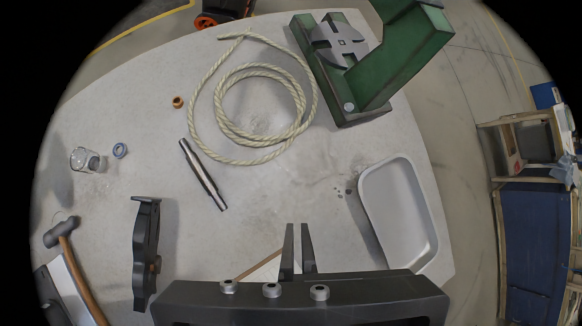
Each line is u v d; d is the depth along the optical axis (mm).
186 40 306
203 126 345
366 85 337
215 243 372
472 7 1798
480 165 1817
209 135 350
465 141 1720
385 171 457
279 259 405
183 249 355
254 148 377
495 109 1900
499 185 1966
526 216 1601
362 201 416
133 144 307
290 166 400
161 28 894
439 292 74
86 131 267
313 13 375
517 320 1963
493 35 1959
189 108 325
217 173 362
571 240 1193
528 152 1605
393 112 456
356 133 433
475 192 1810
